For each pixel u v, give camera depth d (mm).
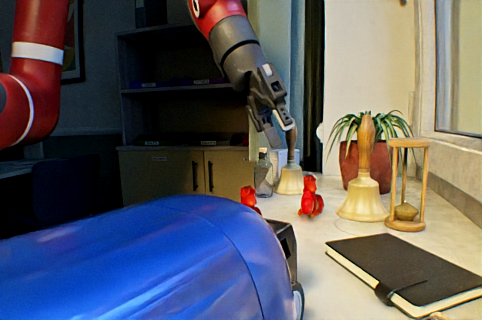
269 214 513
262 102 499
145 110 2057
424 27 664
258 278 75
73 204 1900
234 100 1986
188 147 1692
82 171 1902
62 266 54
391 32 778
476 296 250
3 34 2453
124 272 56
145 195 1829
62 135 2423
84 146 2384
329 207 546
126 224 74
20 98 499
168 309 56
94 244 63
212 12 525
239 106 1984
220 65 555
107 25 2161
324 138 868
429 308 234
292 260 247
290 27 791
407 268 287
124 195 1870
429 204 546
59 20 616
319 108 1440
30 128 545
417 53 703
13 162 2257
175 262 63
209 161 1634
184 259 65
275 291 79
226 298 66
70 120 2383
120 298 52
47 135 644
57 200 1801
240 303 68
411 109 752
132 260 60
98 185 2408
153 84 1751
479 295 251
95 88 2272
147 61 2069
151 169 1789
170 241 68
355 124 623
